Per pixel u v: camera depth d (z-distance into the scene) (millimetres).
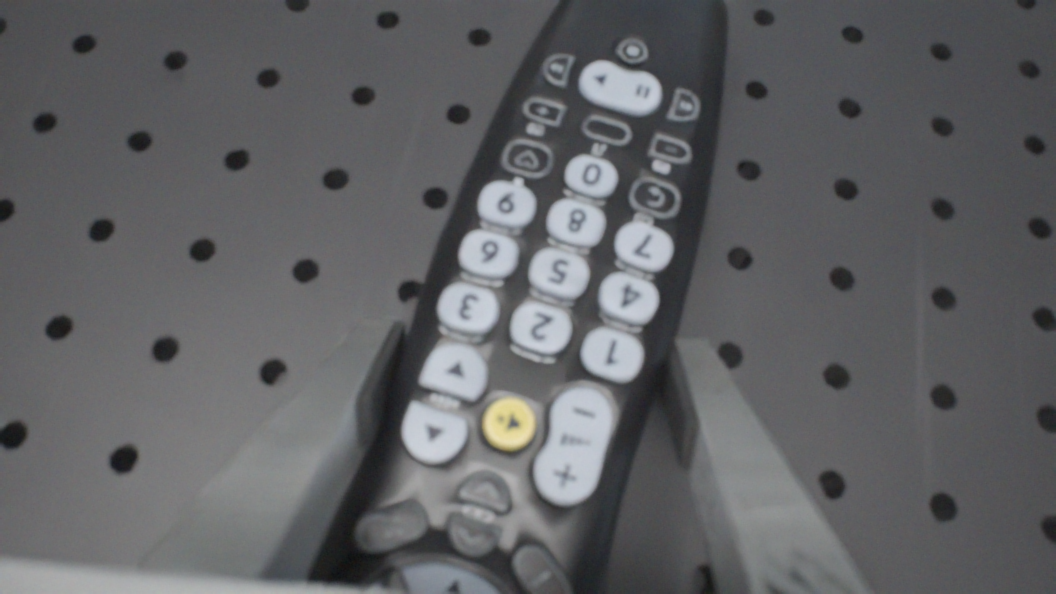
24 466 160
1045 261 189
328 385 133
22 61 196
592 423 140
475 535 133
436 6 208
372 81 198
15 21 200
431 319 148
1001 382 177
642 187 159
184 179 186
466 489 136
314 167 189
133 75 196
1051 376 178
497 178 159
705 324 179
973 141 201
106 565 154
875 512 165
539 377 144
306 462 112
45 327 171
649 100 166
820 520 105
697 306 180
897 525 165
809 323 180
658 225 157
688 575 159
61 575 61
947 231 191
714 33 176
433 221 185
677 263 155
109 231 187
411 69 200
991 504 167
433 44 203
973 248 189
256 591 61
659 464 167
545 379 144
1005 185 196
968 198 194
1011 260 189
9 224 180
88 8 203
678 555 160
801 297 182
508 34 206
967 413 174
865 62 208
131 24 201
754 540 100
